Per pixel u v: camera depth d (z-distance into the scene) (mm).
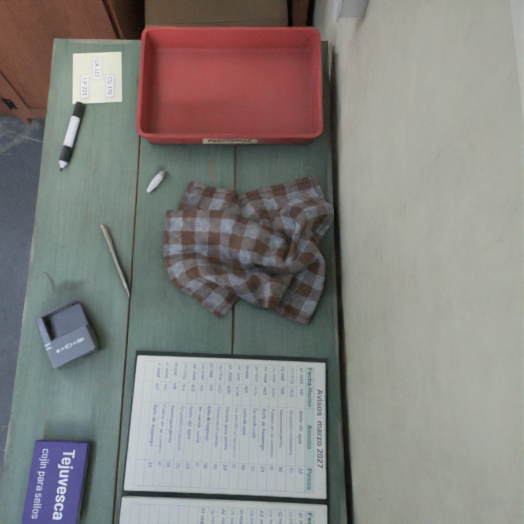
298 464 718
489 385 314
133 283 797
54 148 856
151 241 814
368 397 631
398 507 507
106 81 886
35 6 1168
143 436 728
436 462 403
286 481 713
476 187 332
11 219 1608
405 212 481
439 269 395
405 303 480
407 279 474
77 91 882
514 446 286
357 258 696
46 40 1276
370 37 636
